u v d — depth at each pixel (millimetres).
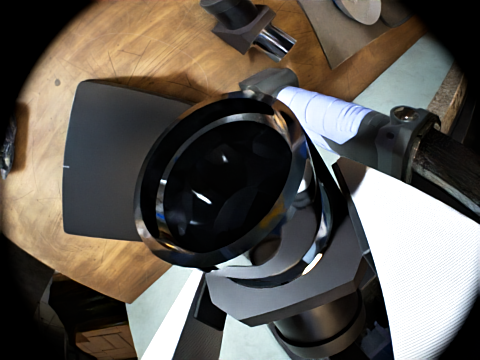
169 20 146
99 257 232
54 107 133
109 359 1082
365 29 230
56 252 196
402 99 247
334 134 141
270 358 166
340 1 168
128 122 147
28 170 141
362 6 193
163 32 150
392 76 282
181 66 177
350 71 266
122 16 122
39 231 173
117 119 141
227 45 184
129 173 167
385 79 287
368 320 3680
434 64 241
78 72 130
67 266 212
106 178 159
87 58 128
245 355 178
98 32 119
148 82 171
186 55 173
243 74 209
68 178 140
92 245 220
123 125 146
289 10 184
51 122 137
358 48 245
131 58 151
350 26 219
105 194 164
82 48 120
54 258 197
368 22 199
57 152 154
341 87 274
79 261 219
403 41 279
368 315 4079
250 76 213
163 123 161
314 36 214
